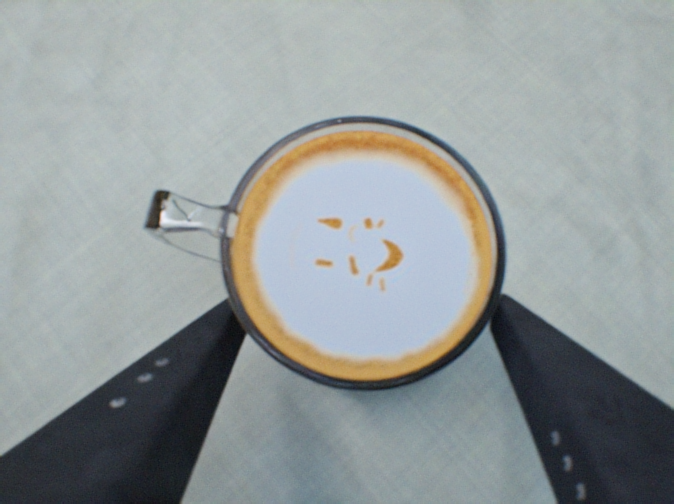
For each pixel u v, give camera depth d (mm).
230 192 213
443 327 135
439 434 189
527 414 113
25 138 218
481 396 193
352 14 241
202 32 236
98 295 200
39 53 231
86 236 206
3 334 194
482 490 184
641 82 236
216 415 188
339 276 139
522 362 118
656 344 200
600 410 89
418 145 150
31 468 77
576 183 219
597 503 76
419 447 187
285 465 184
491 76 233
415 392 193
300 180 146
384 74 231
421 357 133
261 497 181
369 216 144
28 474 75
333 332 134
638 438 81
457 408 192
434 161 149
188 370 108
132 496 76
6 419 185
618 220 215
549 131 226
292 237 141
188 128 221
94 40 233
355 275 139
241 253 140
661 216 216
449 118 226
